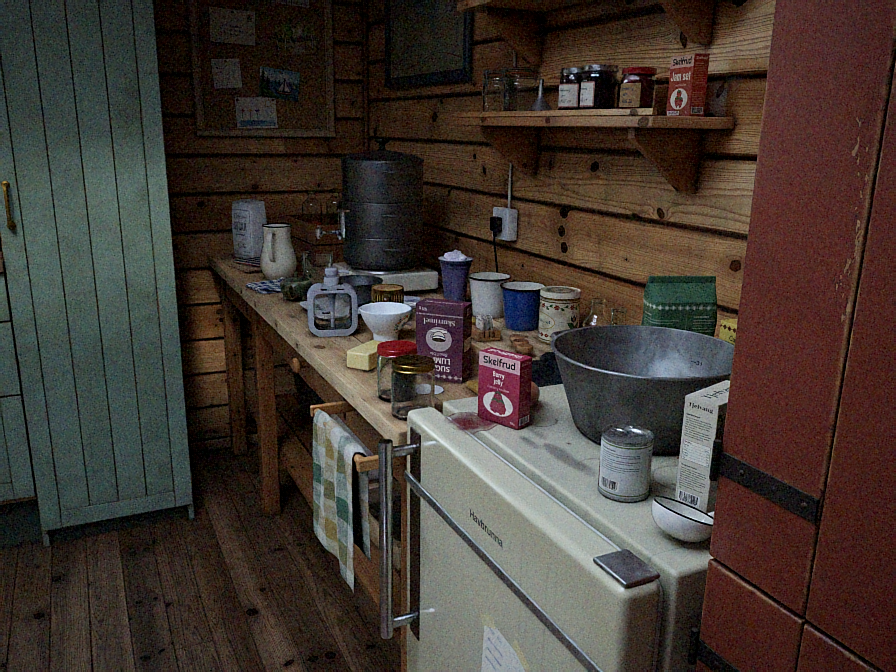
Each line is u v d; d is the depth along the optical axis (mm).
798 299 626
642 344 1226
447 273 2076
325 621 2057
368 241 2189
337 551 1495
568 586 831
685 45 1478
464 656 1104
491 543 988
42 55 2055
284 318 1959
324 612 2094
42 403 2266
